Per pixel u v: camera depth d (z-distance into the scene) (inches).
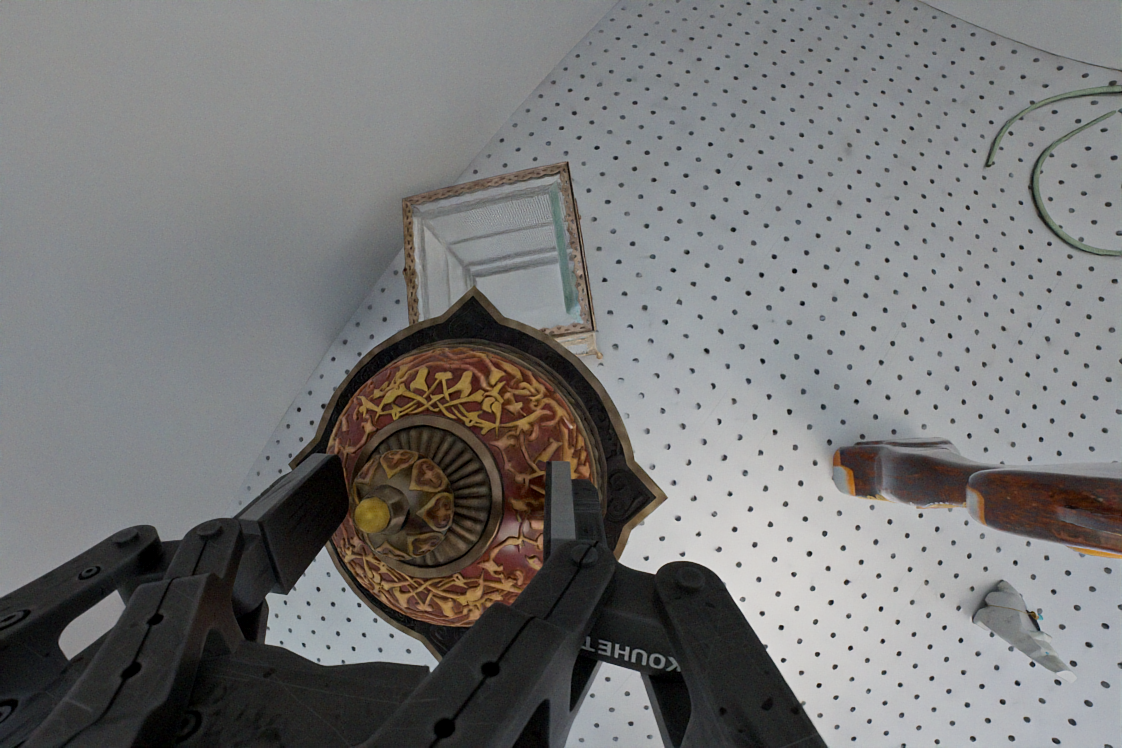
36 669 2.01
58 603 2.09
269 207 11.47
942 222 14.77
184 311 11.03
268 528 3.32
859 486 13.37
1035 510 6.22
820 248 15.50
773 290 15.65
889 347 14.75
